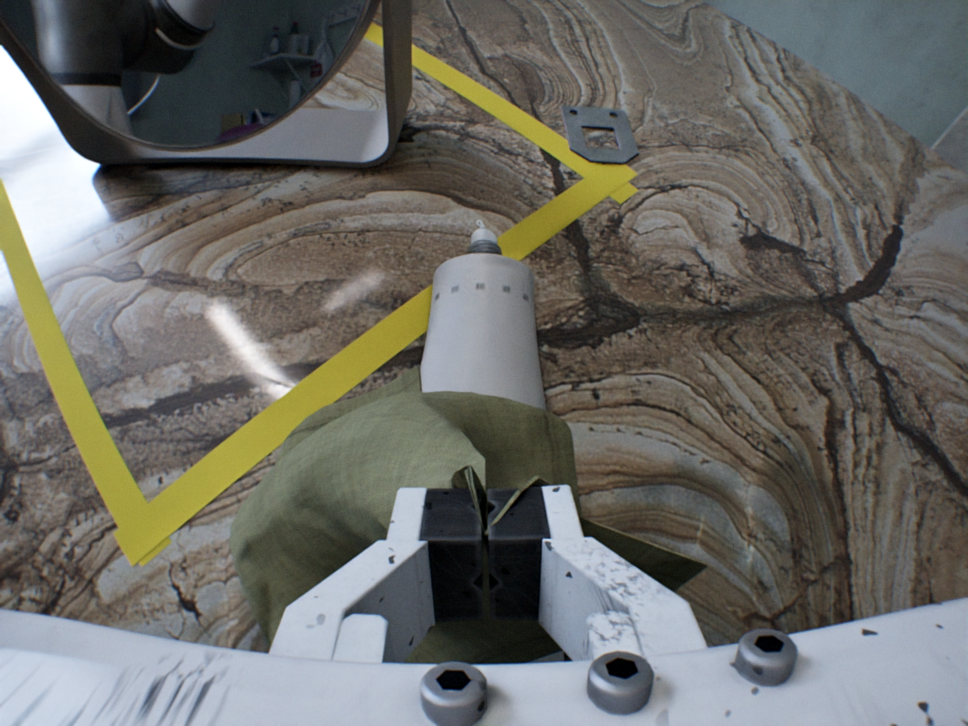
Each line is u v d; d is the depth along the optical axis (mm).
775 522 204
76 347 217
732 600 189
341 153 275
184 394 212
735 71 358
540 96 317
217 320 229
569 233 265
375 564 75
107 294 232
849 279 269
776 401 230
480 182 278
